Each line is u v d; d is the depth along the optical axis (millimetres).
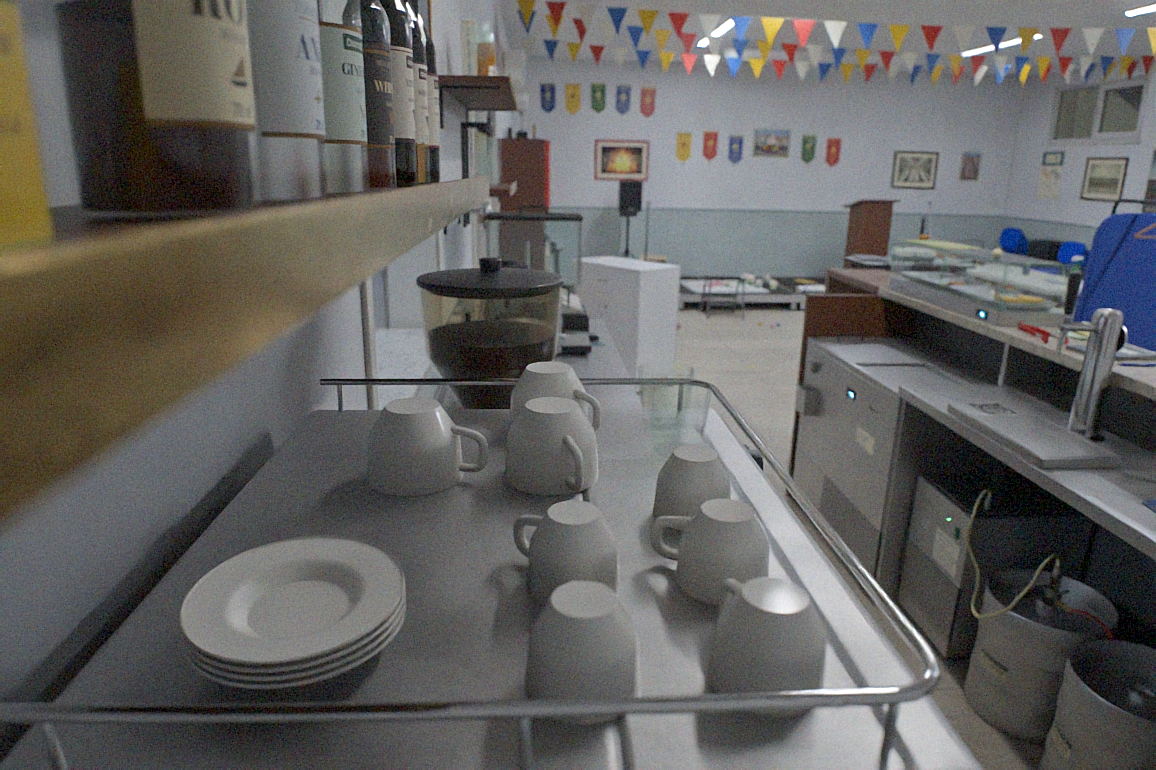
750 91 9701
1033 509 2400
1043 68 6840
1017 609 2238
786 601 377
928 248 3143
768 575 480
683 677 398
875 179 10124
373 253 318
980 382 2831
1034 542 2400
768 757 343
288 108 429
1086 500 1714
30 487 99
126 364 123
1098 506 1676
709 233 10204
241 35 328
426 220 476
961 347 3224
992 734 2195
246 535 542
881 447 2803
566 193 9940
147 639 419
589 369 2690
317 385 999
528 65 9453
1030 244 9419
